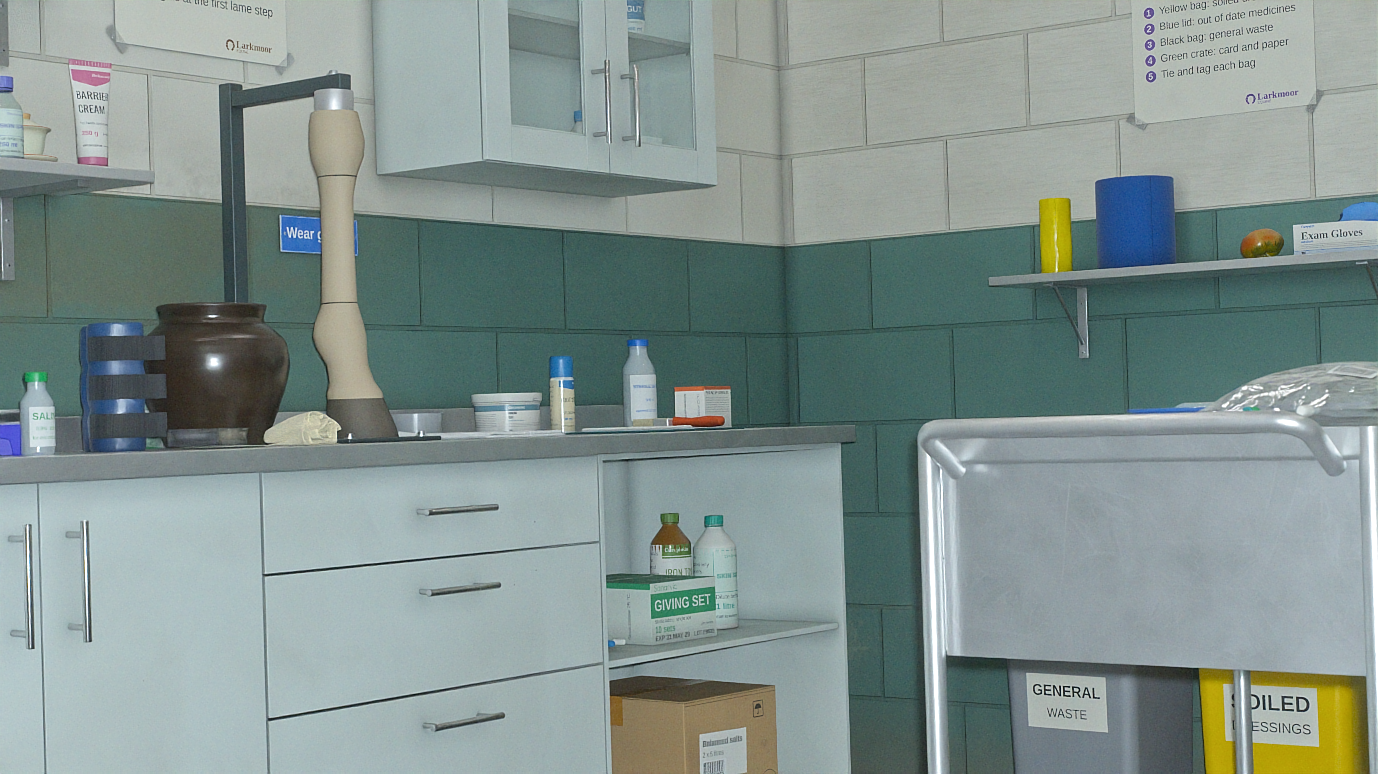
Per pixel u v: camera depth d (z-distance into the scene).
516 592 3.729
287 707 3.307
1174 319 4.785
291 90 3.799
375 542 3.466
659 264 5.019
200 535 3.184
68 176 3.430
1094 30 4.898
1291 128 4.617
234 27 4.018
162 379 3.358
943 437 2.402
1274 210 4.642
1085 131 4.914
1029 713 4.630
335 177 3.717
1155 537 2.359
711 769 4.378
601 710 3.900
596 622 3.896
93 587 3.030
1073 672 4.557
